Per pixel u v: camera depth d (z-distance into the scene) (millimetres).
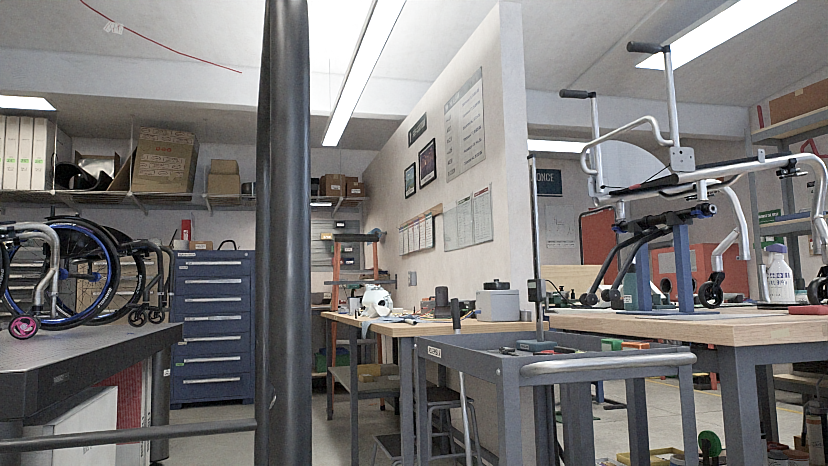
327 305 5391
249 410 4831
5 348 1762
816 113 2579
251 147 6071
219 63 4172
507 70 2647
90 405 1735
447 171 3402
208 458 3399
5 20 3537
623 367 1059
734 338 1129
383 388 3311
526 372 1069
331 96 4383
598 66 4461
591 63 4486
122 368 1994
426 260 3847
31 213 5440
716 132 5360
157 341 2654
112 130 5478
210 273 5122
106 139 5693
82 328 3024
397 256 4678
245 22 3699
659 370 1181
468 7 3677
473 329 2090
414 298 4148
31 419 1501
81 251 2968
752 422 1165
